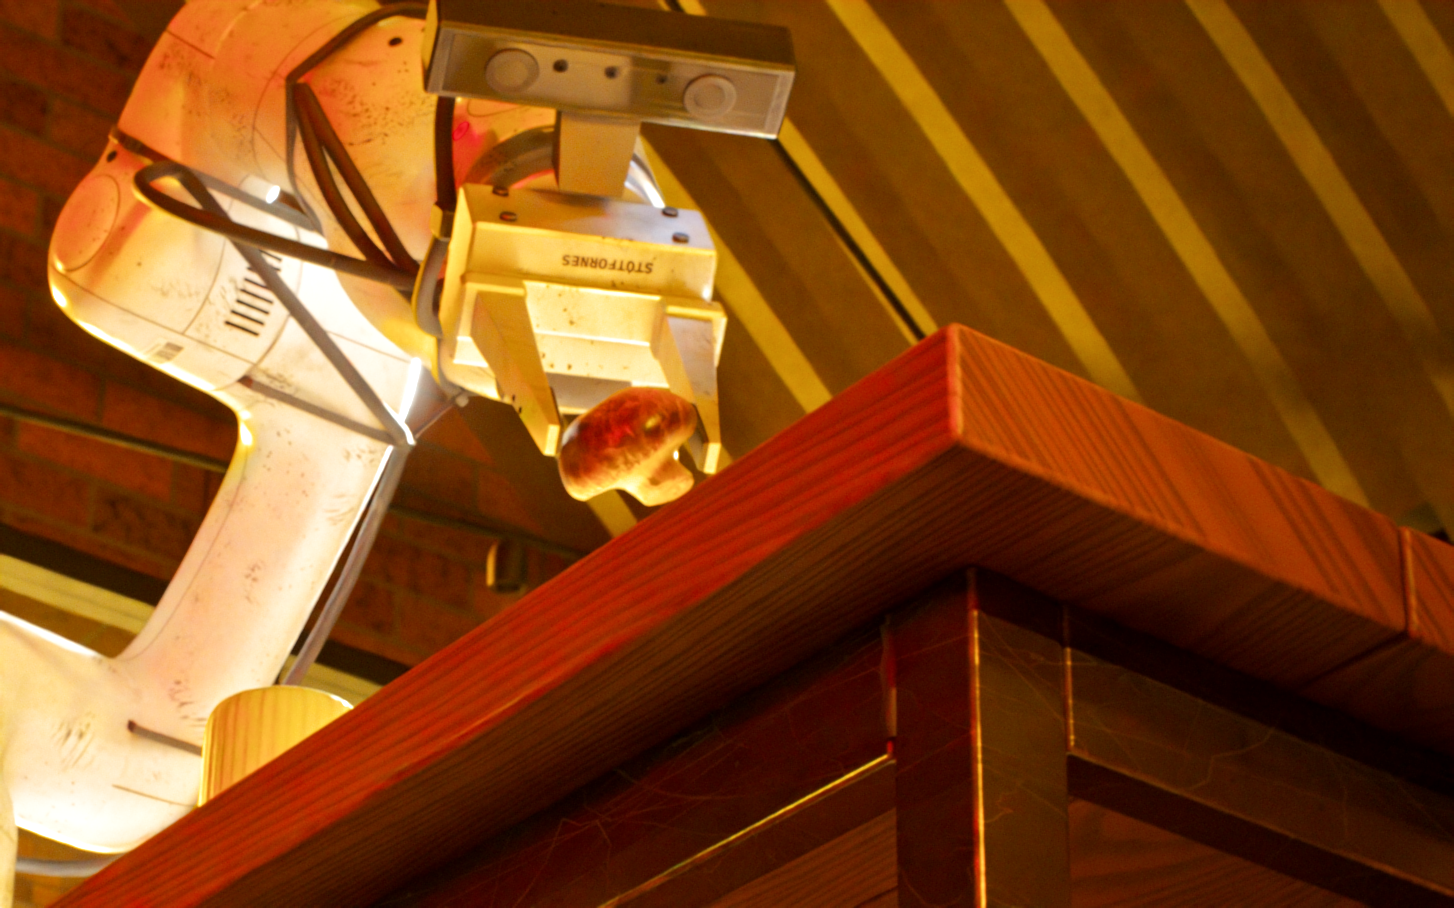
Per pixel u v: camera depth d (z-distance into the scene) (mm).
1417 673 940
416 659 4890
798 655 947
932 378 866
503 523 5061
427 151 1439
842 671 931
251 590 1631
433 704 1014
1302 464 4279
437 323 1386
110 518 4695
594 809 1007
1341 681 946
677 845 969
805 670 944
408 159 1440
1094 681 910
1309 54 4093
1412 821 961
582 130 1298
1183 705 925
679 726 984
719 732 968
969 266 4469
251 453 1642
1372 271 4127
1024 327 4457
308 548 1627
